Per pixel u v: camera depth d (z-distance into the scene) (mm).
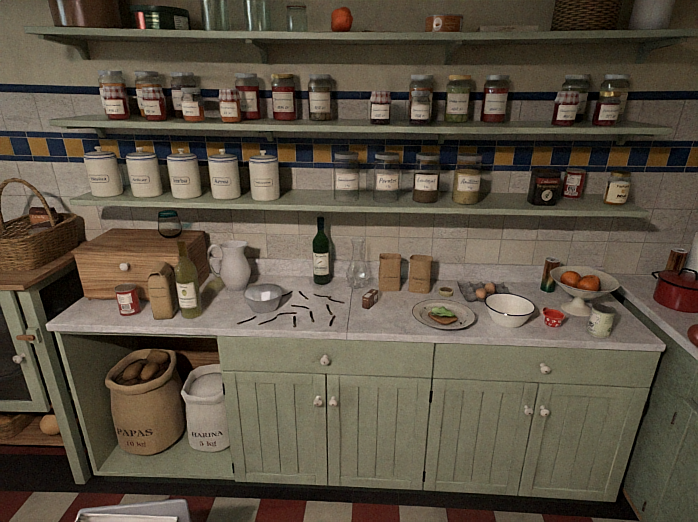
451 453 1814
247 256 2065
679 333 1549
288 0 1669
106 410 2010
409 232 1982
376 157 1685
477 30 1572
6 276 1697
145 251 1725
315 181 1914
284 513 1902
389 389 1709
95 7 1519
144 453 2000
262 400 1759
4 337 1741
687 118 1752
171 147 1892
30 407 1855
